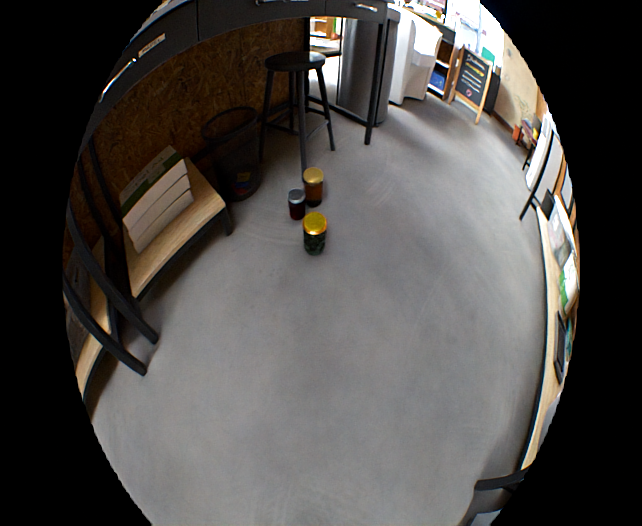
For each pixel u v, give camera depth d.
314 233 0.713
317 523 0.392
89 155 0.366
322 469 0.473
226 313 0.677
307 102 1.354
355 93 1.237
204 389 0.550
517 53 1.098
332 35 3.827
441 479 0.430
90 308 0.425
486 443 0.456
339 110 1.206
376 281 0.760
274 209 0.912
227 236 0.830
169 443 0.443
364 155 1.153
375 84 0.944
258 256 0.792
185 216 0.694
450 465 0.448
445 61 1.954
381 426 0.531
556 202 0.601
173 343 0.606
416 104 1.762
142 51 0.183
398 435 0.515
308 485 0.449
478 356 0.618
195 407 0.519
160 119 0.685
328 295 0.727
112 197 0.612
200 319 0.658
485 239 0.906
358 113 1.321
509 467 0.364
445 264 0.811
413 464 0.468
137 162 0.677
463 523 0.312
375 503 0.419
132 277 0.556
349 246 0.830
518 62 1.266
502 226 0.979
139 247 0.594
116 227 0.694
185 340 0.617
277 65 0.686
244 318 0.673
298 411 0.549
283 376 0.594
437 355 0.629
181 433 0.470
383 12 0.648
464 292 0.748
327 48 1.434
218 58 0.757
